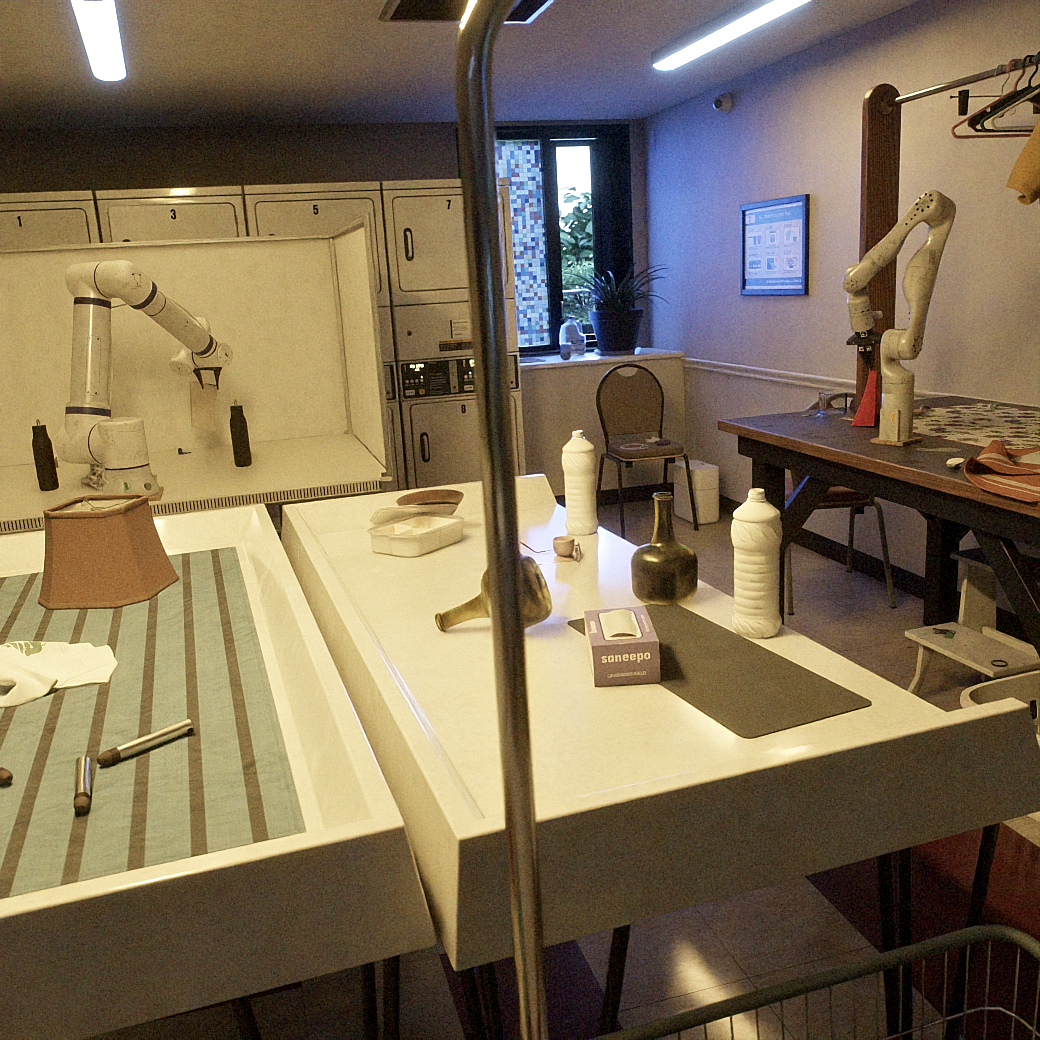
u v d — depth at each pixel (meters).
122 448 3.625
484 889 1.033
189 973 0.994
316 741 1.364
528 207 6.731
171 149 5.880
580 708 1.499
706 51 4.316
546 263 6.842
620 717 1.461
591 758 1.342
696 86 5.551
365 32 3.949
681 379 6.480
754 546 1.694
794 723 1.404
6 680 1.649
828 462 3.153
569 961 2.207
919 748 1.194
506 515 0.606
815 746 1.170
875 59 4.265
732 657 1.653
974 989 2.052
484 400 0.590
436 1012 2.076
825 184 4.723
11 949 0.941
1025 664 3.021
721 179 5.689
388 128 6.187
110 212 4.735
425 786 1.152
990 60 3.644
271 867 1.012
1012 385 3.730
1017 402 3.716
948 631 3.306
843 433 3.286
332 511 2.673
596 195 6.826
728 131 5.547
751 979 2.118
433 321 5.379
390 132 6.195
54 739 1.497
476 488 2.798
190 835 1.207
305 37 3.971
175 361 4.184
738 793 1.120
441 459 5.550
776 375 5.339
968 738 1.216
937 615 3.994
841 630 4.078
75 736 1.503
